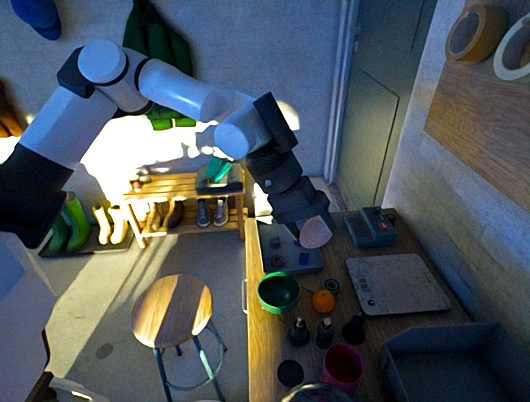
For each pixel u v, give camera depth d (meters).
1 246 0.396
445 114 0.803
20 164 0.474
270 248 0.994
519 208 0.624
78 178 2.193
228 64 1.786
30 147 0.477
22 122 1.918
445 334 0.650
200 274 2.007
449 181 0.833
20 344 0.416
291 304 0.744
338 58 1.746
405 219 1.093
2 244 0.398
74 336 1.683
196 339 1.110
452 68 0.766
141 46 1.610
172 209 2.187
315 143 2.150
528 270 0.616
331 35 1.728
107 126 1.968
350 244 1.001
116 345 1.630
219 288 1.909
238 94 0.520
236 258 2.112
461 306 0.802
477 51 0.629
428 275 0.860
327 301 0.773
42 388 0.546
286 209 0.564
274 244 0.976
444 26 0.817
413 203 1.030
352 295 0.840
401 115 1.166
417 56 1.033
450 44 0.686
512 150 0.610
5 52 1.681
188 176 2.156
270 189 0.523
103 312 1.798
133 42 1.601
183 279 1.204
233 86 0.521
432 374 0.666
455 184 0.810
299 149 2.171
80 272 2.058
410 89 1.089
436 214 0.903
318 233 0.581
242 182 1.969
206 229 2.143
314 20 1.676
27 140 0.479
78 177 2.188
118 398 1.424
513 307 0.658
